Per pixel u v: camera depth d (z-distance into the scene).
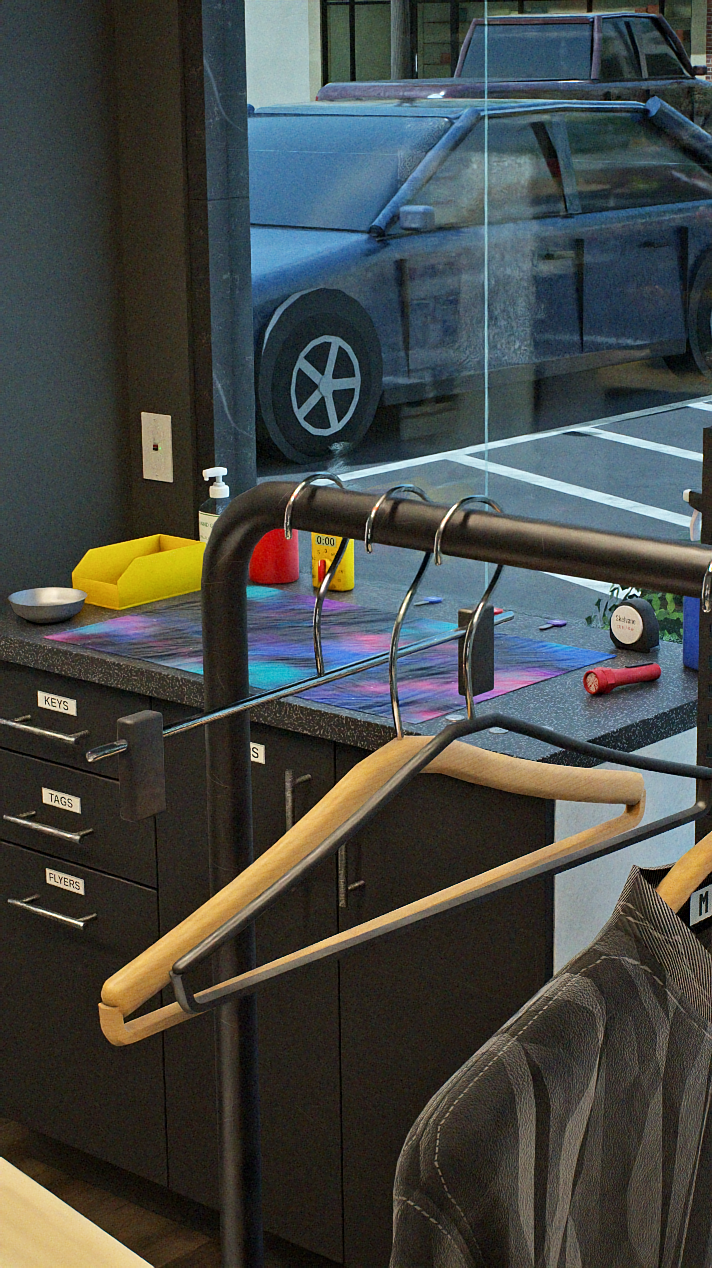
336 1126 3.309
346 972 3.238
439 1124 0.949
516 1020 0.988
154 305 4.065
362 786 1.184
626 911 1.030
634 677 3.224
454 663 3.357
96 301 4.063
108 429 4.128
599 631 3.528
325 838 1.169
